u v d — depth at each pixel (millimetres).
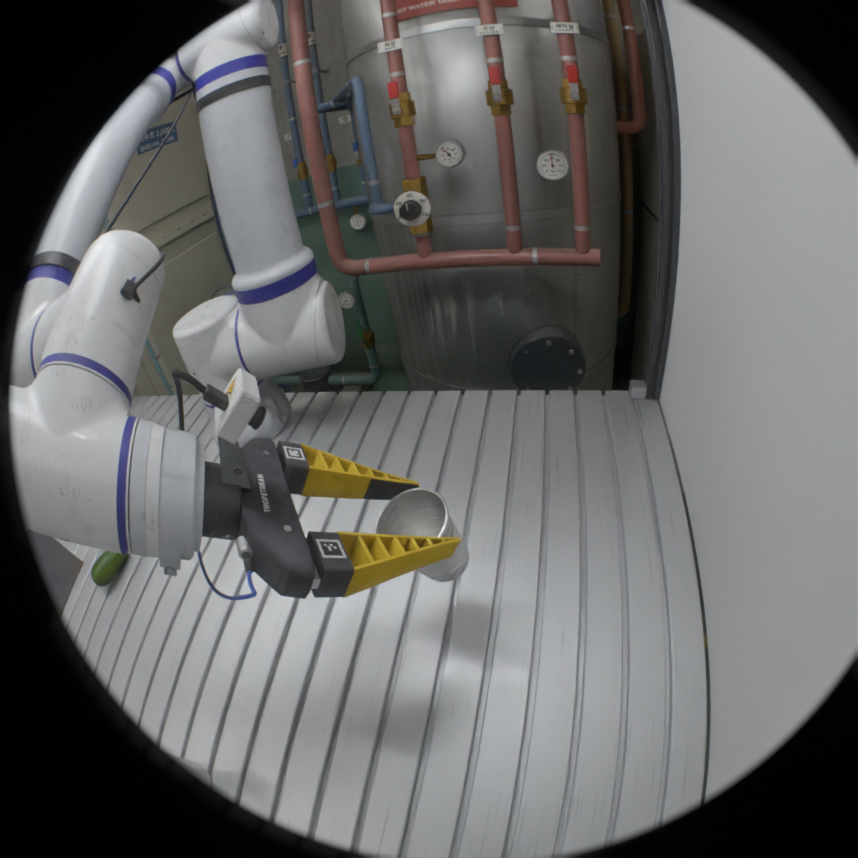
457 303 1172
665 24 340
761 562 315
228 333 669
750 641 295
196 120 1455
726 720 279
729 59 237
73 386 173
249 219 547
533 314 1166
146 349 1497
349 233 1974
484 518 620
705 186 426
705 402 519
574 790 290
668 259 609
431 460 726
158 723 323
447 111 823
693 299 547
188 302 1752
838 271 192
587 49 750
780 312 297
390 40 634
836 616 169
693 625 430
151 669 399
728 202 369
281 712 386
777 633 248
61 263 233
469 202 972
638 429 740
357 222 1801
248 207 534
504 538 602
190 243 1707
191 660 430
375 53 763
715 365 478
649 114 1106
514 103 799
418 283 1193
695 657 394
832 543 200
